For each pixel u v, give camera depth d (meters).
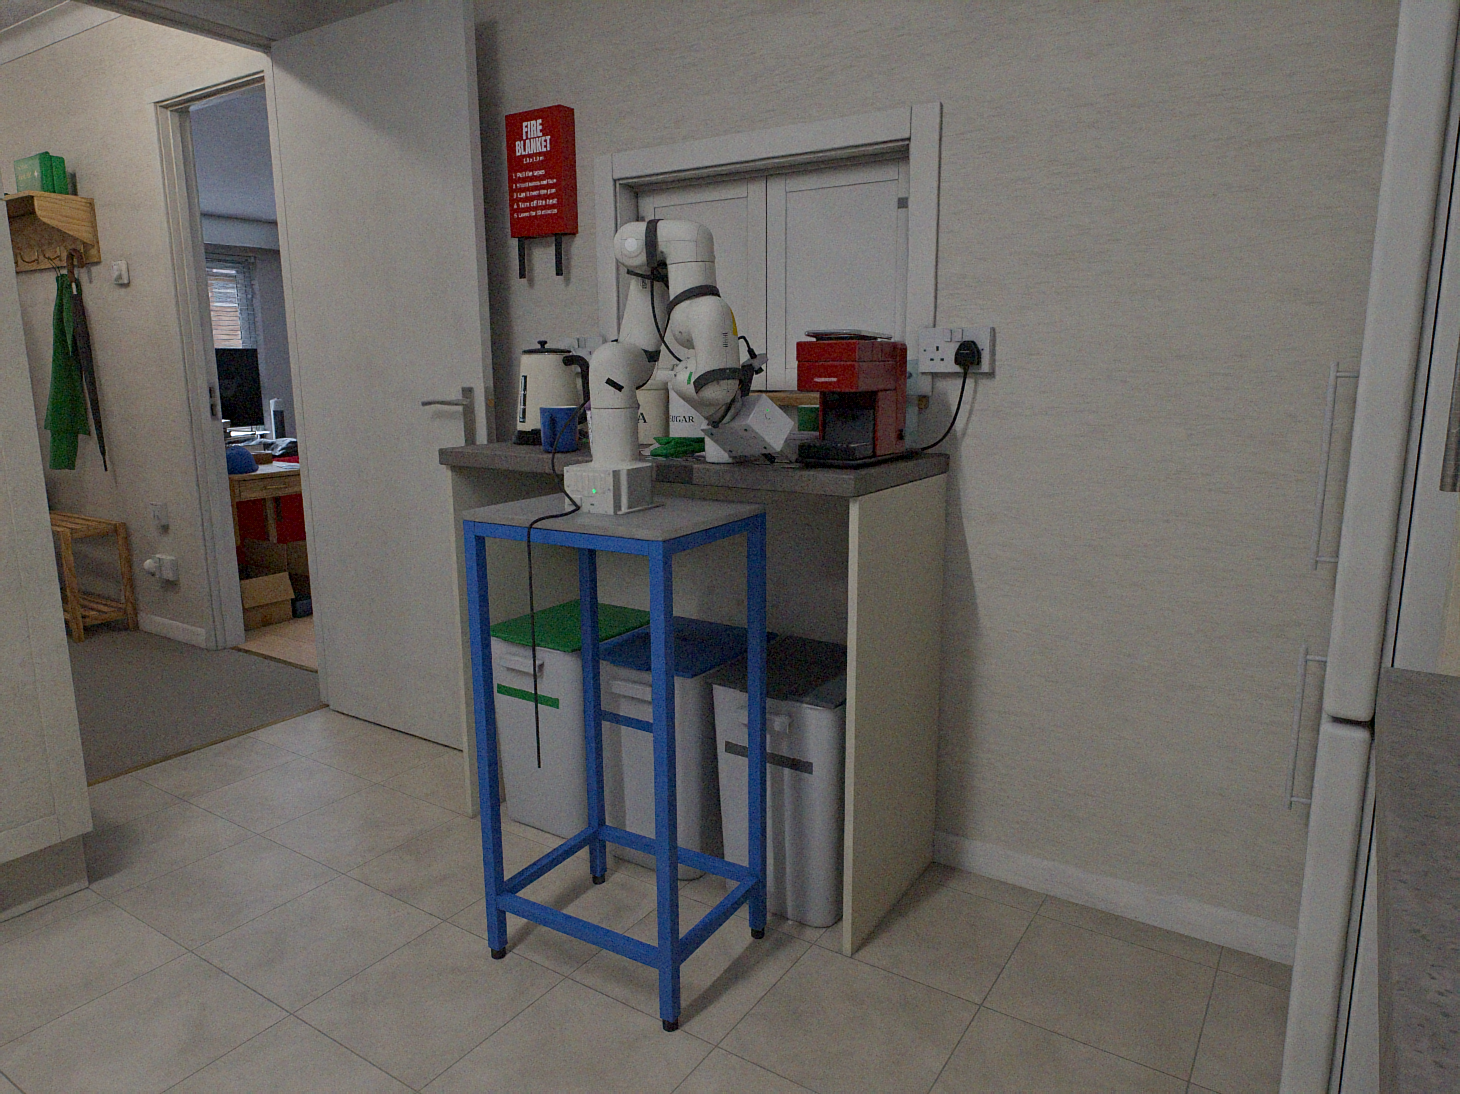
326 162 2.652
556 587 2.515
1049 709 1.945
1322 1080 1.185
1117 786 1.894
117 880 2.070
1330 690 1.114
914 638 1.903
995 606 1.973
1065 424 1.839
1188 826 1.831
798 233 2.166
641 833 2.089
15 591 1.830
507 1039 1.577
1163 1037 1.572
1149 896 1.880
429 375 2.557
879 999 1.670
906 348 1.816
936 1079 1.483
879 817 1.839
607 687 2.026
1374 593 1.074
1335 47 1.520
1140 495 1.785
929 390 1.964
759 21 2.057
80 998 1.685
